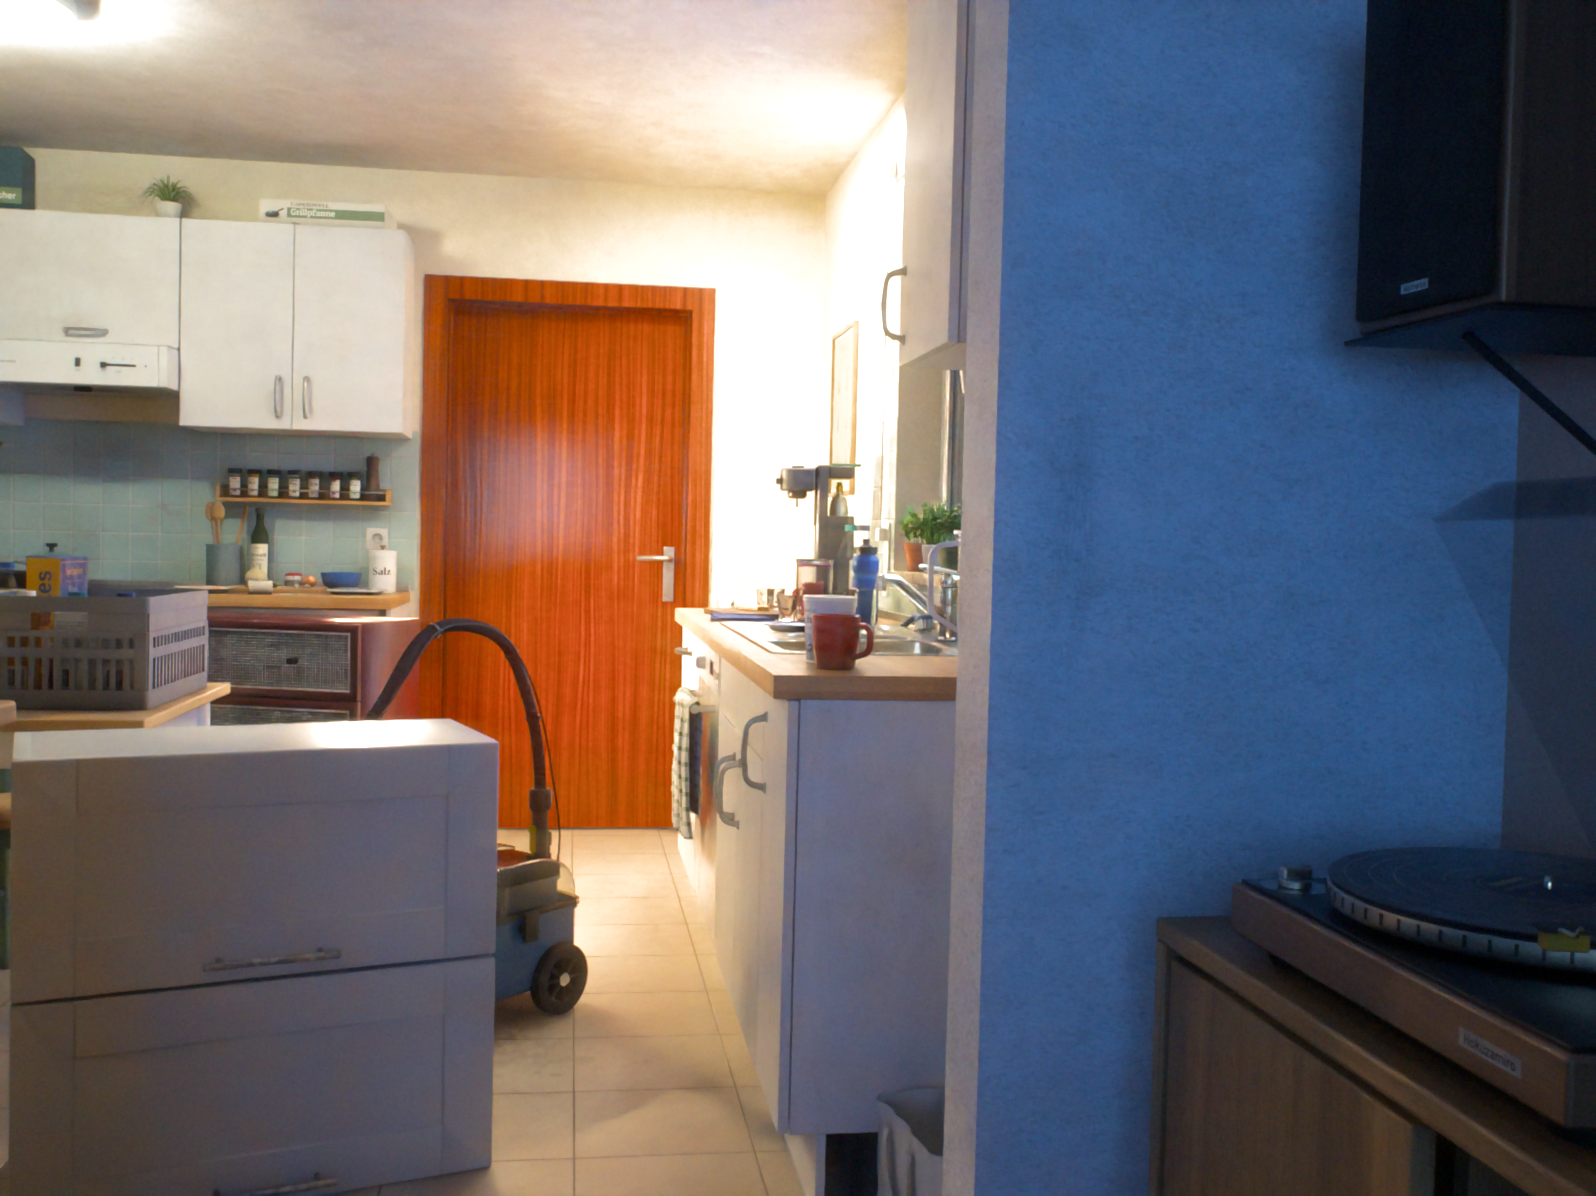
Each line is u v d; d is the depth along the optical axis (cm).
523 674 366.4
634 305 561.4
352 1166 255.7
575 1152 274.6
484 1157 266.1
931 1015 249.8
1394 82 127.2
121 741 253.0
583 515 573.3
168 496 540.7
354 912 254.7
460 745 261.1
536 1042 333.7
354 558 551.0
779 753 252.9
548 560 572.0
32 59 428.6
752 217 567.8
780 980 246.7
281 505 546.5
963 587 153.5
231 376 510.7
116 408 537.0
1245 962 119.7
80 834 235.0
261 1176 249.0
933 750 248.2
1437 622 150.1
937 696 247.6
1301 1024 107.3
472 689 569.6
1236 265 145.6
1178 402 145.3
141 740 254.8
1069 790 145.1
